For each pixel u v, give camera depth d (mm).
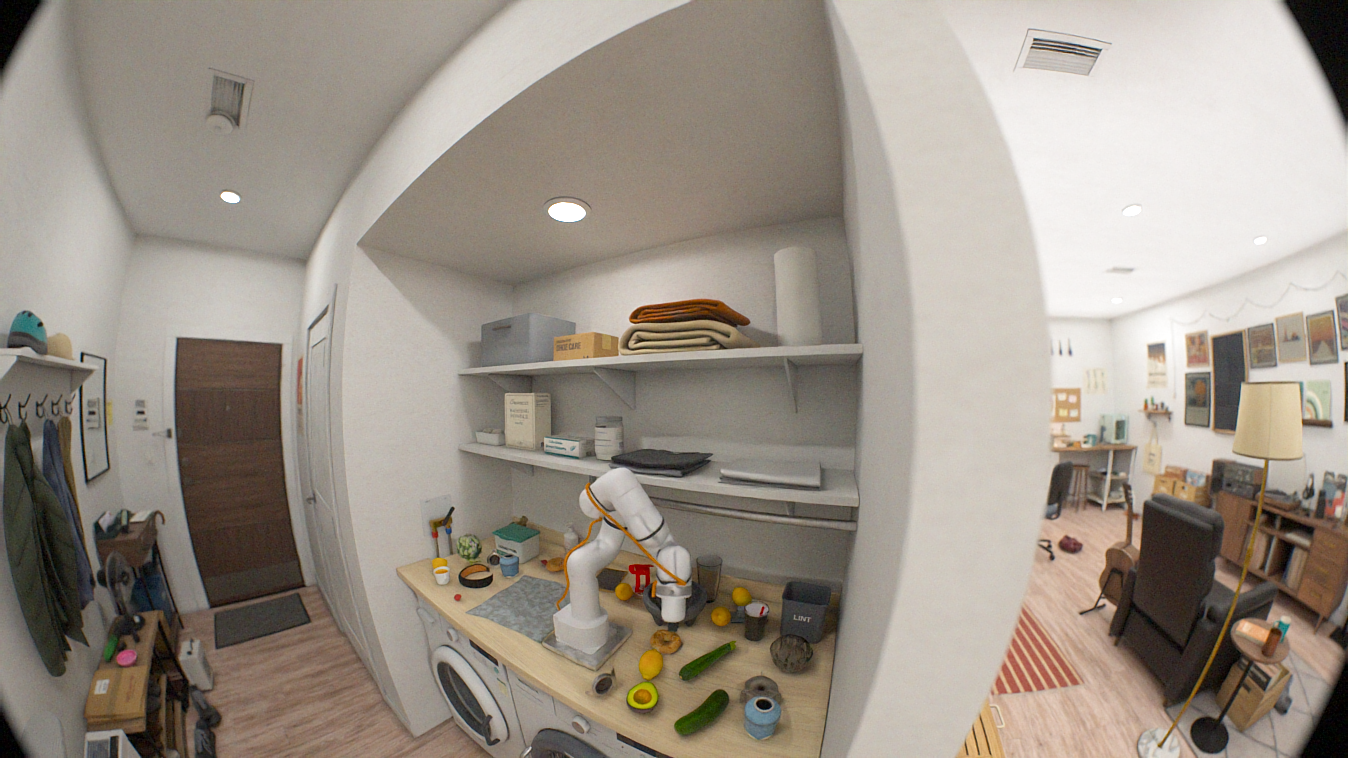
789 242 1030
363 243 977
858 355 716
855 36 233
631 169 772
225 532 1305
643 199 919
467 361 1452
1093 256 1470
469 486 1444
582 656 756
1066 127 644
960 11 446
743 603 992
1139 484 2024
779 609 981
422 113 749
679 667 744
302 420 1629
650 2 356
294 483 1863
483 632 821
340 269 1084
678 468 918
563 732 723
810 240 997
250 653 930
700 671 705
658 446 1256
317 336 1324
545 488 1543
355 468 995
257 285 1588
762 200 905
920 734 201
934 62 199
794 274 830
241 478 1489
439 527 1285
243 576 1356
